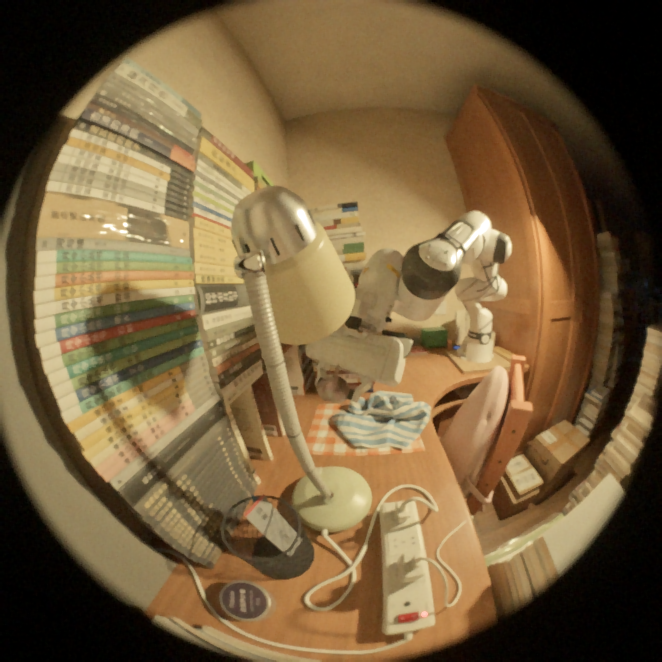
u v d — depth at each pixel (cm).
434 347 106.3
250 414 37.5
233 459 27.1
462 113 52.1
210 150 22.2
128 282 13.3
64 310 6.3
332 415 56.4
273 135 82.9
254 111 56.4
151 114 8.2
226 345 31.2
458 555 11.3
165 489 12.7
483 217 36.8
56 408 7.5
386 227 110.2
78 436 5.8
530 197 41.8
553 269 46.4
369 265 38.2
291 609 6.9
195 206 23.0
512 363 44.5
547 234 43.8
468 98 38.8
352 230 59.1
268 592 9.1
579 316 45.8
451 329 115.9
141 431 13.1
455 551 12.2
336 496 25.7
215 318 28.6
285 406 13.9
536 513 29.6
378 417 51.5
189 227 23.1
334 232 60.0
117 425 10.4
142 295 15.3
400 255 38.5
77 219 6.1
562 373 52.5
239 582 9.4
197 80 18.4
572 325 47.0
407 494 26.8
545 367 54.9
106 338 11.0
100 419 8.7
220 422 26.0
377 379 29.2
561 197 34.8
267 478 34.3
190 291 22.9
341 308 18.7
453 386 64.7
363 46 29.3
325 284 15.9
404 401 53.6
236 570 12.4
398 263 37.5
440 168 93.6
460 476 33.4
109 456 8.3
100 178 6.7
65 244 5.5
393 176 101.5
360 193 107.8
